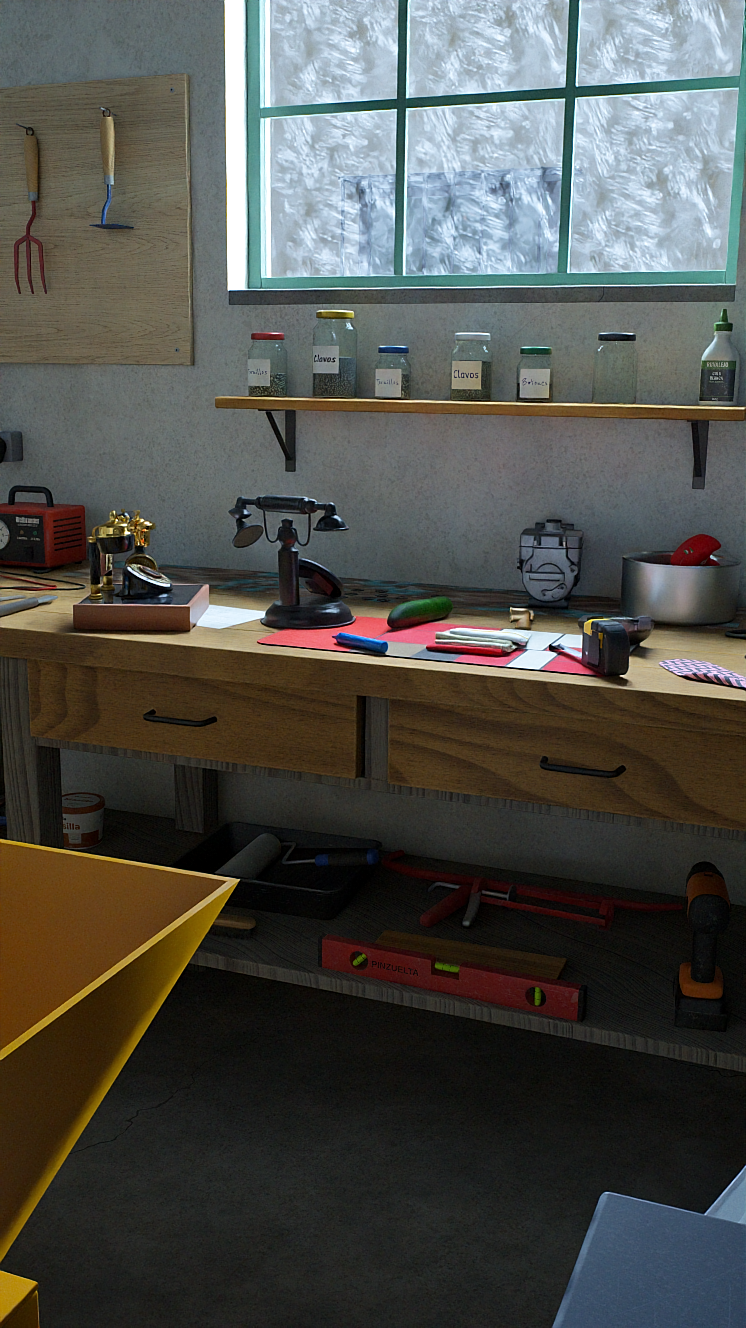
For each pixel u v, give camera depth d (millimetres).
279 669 1931
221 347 2669
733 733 1703
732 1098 2387
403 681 1862
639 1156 2205
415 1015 2680
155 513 2805
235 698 2002
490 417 2492
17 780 2217
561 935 2297
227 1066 2473
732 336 2302
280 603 2140
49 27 2666
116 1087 2395
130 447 2795
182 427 2739
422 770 1910
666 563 2349
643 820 1824
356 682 1889
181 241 2635
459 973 2057
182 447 2749
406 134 2539
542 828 2623
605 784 1811
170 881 601
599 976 2142
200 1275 1900
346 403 2424
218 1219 2026
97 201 2686
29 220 2721
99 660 2046
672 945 2263
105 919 606
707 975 1967
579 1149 2223
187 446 2744
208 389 2699
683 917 2381
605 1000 2059
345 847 2585
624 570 2249
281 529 2116
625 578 2245
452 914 2380
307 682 1919
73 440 2844
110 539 2035
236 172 2625
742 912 2407
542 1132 2271
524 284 2507
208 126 2583
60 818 2276
